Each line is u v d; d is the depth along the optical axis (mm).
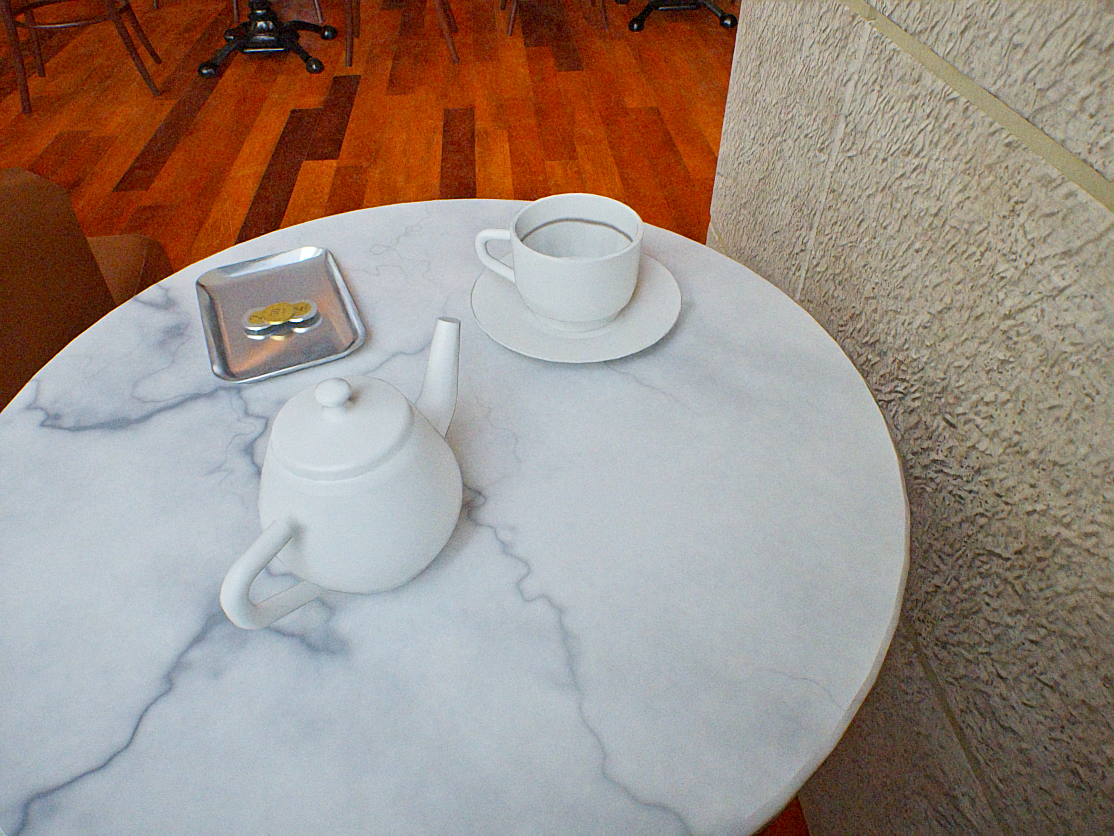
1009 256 465
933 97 533
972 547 524
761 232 904
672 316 521
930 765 600
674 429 461
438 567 389
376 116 2460
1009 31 451
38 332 784
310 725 329
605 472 436
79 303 819
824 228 728
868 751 710
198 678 345
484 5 3366
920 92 549
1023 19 438
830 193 709
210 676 346
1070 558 431
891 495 421
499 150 2263
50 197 748
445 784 310
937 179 535
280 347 523
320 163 2209
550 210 535
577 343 509
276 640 359
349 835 297
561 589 379
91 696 340
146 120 2454
